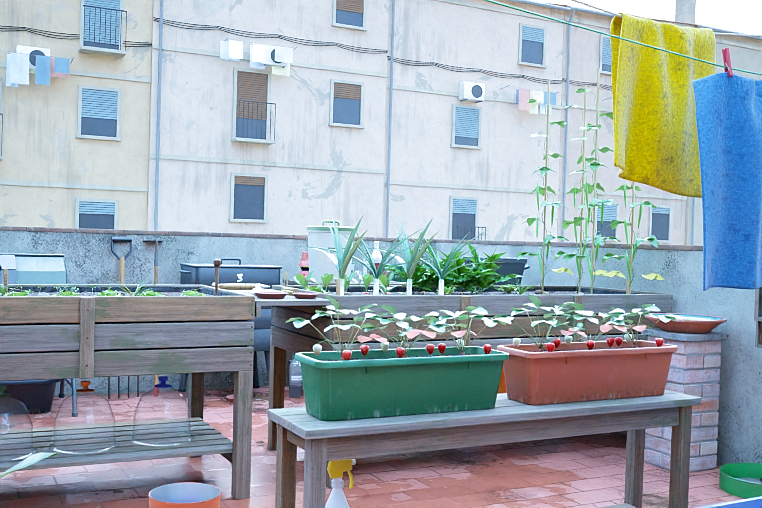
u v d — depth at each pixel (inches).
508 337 155.52
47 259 191.85
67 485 136.53
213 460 154.73
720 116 81.58
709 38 90.73
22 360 117.48
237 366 131.54
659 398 105.88
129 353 124.06
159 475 144.04
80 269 212.62
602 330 100.60
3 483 136.34
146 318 125.03
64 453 127.70
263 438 172.87
